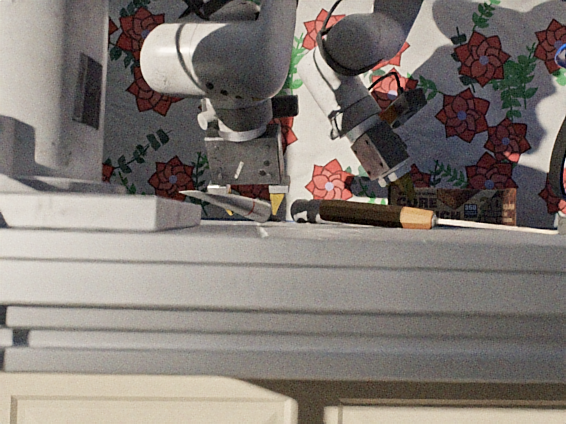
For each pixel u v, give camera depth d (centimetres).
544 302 25.1
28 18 31.7
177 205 31.9
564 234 46.7
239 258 24.5
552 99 99.3
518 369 26.0
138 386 103.3
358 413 106.1
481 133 98.6
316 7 98.1
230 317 25.5
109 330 26.0
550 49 99.6
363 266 24.8
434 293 24.9
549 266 25.1
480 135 98.5
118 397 103.2
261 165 67.1
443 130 98.3
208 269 24.5
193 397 103.9
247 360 25.5
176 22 53.5
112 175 95.6
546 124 99.1
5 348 25.1
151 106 96.3
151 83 54.2
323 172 97.1
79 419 102.7
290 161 97.0
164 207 27.3
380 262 24.8
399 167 79.5
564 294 25.2
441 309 24.9
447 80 98.6
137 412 103.6
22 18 31.6
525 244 26.2
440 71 98.6
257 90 51.4
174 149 96.2
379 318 25.8
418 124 98.1
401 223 60.7
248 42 49.6
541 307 25.1
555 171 77.7
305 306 24.7
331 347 26.4
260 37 49.5
